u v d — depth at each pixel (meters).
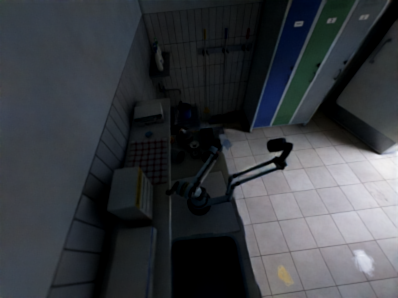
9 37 0.362
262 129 2.684
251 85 2.328
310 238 1.727
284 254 1.656
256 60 2.065
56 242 0.414
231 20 1.809
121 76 0.954
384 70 1.957
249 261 0.912
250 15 1.792
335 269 1.564
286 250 1.675
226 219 1.035
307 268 1.580
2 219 0.309
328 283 1.506
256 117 2.373
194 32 1.862
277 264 1.610
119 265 0.521
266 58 1.807
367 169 2.162
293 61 1.750
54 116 0.455
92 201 0.566
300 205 1.933
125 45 1.088
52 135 0.441
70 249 0.453
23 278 0.332
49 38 0.471
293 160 2.304
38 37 0.435
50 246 0.397
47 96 0.441
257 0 1.697
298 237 1.739
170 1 1.627
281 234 1.764
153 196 0.724
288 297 1.465
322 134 2.554
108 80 0.793
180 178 1.242
